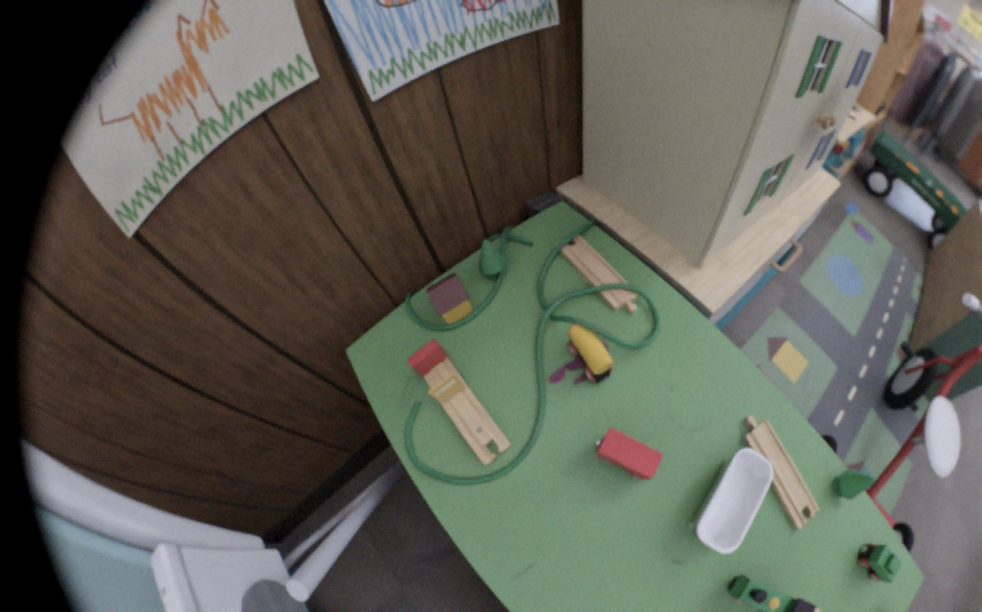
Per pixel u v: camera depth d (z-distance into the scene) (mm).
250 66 126
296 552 596
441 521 350
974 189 1762
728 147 318
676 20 230
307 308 399
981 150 762
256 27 98
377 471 818
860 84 373
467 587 702
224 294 271
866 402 858
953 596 510
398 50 230
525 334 444
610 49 321
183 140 117
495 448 385
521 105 405
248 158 199
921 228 1269
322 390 529
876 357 922
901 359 916
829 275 1064
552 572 328
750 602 261
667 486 364
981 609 420
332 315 446
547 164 537
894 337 954
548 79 391
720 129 308
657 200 480
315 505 744
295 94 191
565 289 471
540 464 377
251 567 188
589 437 389
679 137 362
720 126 305
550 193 584
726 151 325
